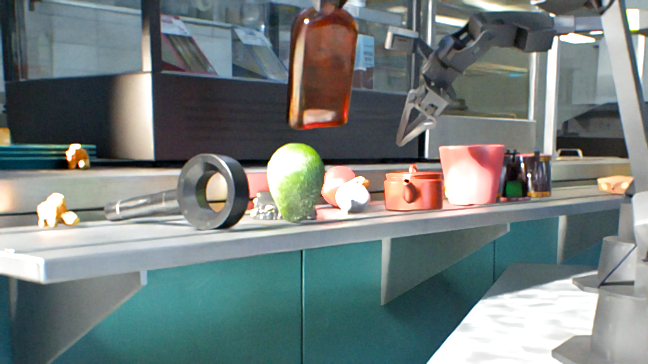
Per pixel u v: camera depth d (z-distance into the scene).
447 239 1.432
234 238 0.870
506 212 1.296
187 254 0.821
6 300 0.981
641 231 0.850
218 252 0.851
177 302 1.177
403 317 1.605
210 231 0.904
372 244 1.505
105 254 0.749
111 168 1.310
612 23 0.863
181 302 1.183
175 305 1.175
